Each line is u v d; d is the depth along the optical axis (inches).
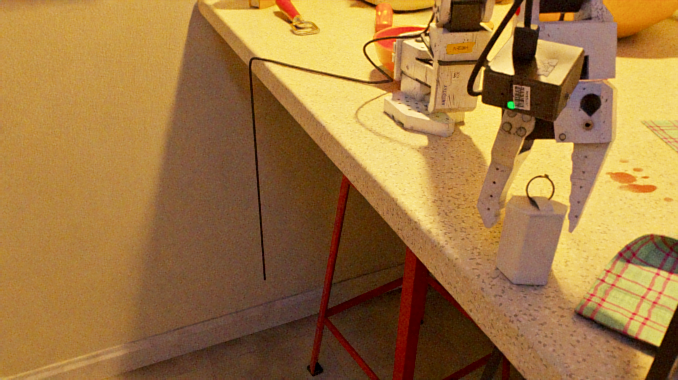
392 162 22.32
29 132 43.94
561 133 14.84
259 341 62.43
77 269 51.36
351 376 58.67
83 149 46.27
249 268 59.33
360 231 63.11
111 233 50.97
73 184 47.36
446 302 67.79
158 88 46.29
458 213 19.49
